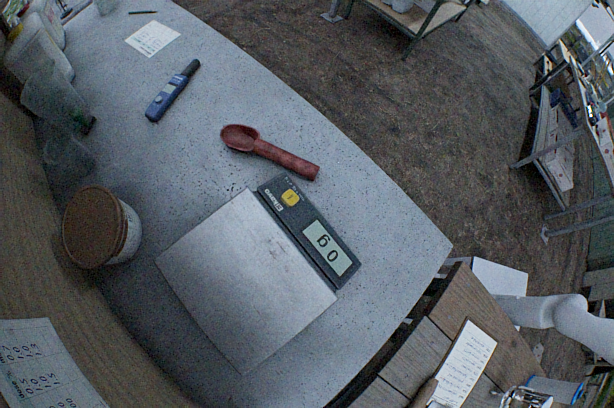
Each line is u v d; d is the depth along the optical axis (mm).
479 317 443
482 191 1493
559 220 1587
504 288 605
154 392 241
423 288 397
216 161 411
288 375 331
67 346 167
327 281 338
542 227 1511
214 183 400
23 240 197
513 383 397
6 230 164
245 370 275
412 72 1706
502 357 419
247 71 473
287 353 341
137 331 314
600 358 883
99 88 421
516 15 2950
